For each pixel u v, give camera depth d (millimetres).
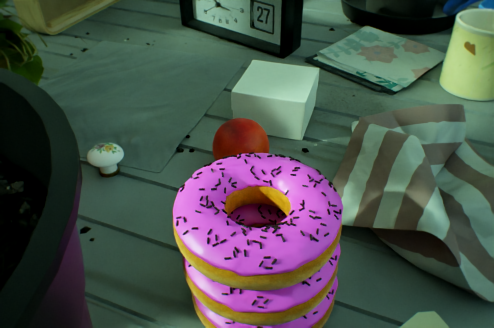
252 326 291
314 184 282
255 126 442
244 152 431
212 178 289
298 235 252
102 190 440
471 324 328
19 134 133
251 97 487
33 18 706
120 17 797
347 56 656
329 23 778
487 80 554
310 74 521
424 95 586
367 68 627
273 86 499
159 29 755
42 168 132
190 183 288
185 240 257
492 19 581
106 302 344
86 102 567
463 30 541
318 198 274
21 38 463
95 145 452
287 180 292
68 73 627
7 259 107
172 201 428
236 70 637
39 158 130
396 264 370
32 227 121
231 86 603
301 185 285
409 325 264
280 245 247
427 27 730
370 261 373
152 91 590
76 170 95
